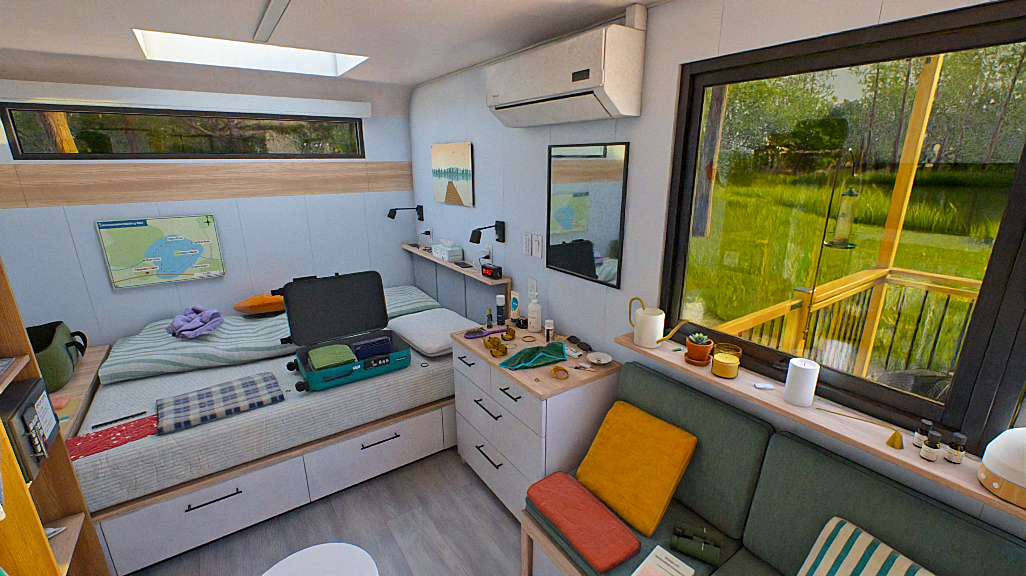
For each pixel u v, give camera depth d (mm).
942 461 1013
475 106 2539
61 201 2395
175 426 1809
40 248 2391
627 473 1559
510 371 1847
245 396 2052
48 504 1531
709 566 1358
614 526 1463
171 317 2795
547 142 2073
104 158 2460
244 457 1931
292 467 2037
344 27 1755
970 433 1031
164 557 1820
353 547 1438
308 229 3128
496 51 2160
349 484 2223
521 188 2304
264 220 2961
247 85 2696
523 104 1927
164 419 1855
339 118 3085
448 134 2863
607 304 1925
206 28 1757
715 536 1400
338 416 2124
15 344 1392
